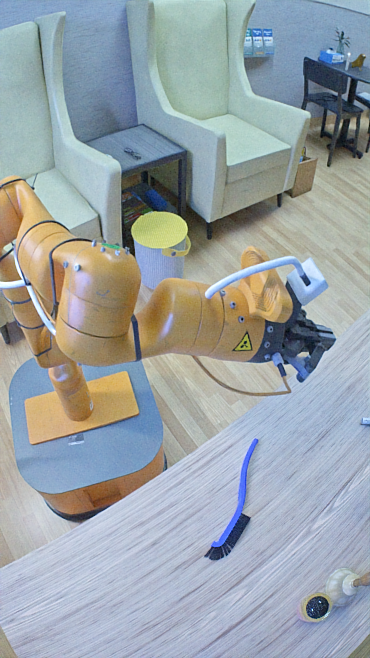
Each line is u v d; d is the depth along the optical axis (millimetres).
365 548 644
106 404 1127
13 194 506
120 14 1625
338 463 775
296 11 2186
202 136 1649
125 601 601
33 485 968
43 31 1347
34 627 547
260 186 2003
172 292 357
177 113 1794
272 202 2341
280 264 357
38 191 1621
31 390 1160
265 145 1914
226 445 814
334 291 1860
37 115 1588
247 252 398
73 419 1084
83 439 1065
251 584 622
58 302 358
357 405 864
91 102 1912
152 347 354
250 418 854
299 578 621
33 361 1229
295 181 2288
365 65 3033
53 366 886
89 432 1080
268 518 708
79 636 547
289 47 2409
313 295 389
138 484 1102
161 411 1458
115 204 1484
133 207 2003
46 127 1656
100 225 1556
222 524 704
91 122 1998
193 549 672
